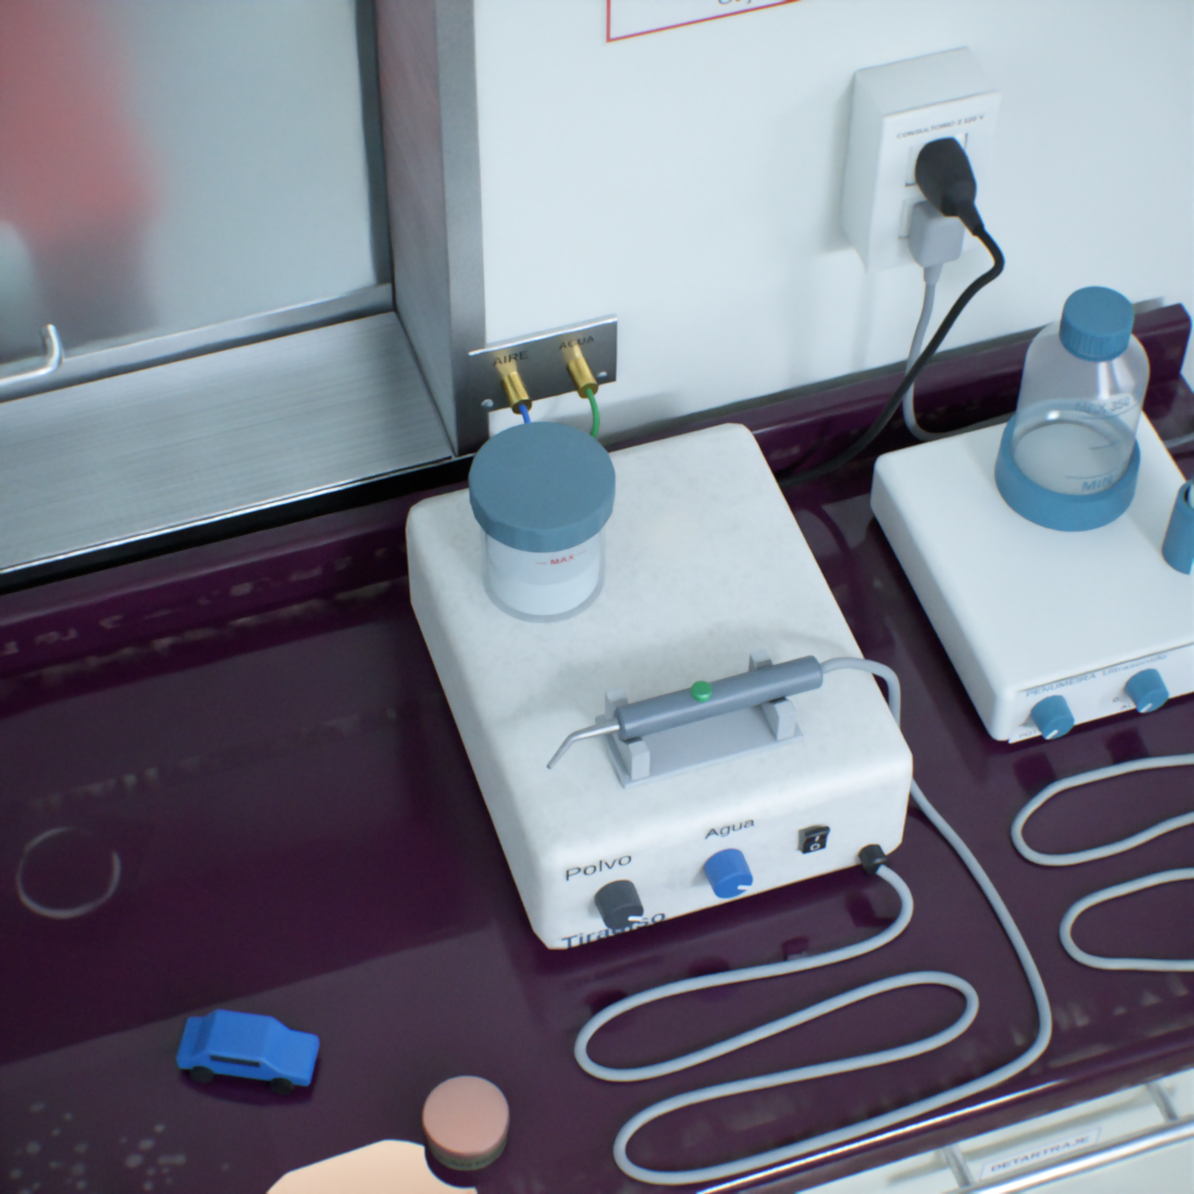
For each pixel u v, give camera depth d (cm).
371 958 145.8
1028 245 164.8
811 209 156.2
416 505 153.2
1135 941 146.8
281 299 165.8
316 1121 139.7
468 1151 136.2
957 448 162.0
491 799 147.2
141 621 158.2
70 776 153.1
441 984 144.8
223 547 157.8
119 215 156.7
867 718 143.5
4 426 162.3
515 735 142.7
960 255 163.4
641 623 147.4
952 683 157.6
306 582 160.5
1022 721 153.0
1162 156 162.7
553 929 142.7
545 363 157.7
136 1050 142.2
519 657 145.9
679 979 145.1
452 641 147.9
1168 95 158.9
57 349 160.0
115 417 162.8
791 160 152.7
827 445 167.0
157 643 159.0
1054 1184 157.3
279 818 151.4
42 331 161.1
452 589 149.0
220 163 156.3
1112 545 157.4
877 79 148.7
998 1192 146.0
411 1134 139.3
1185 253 170.2
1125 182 163.4
